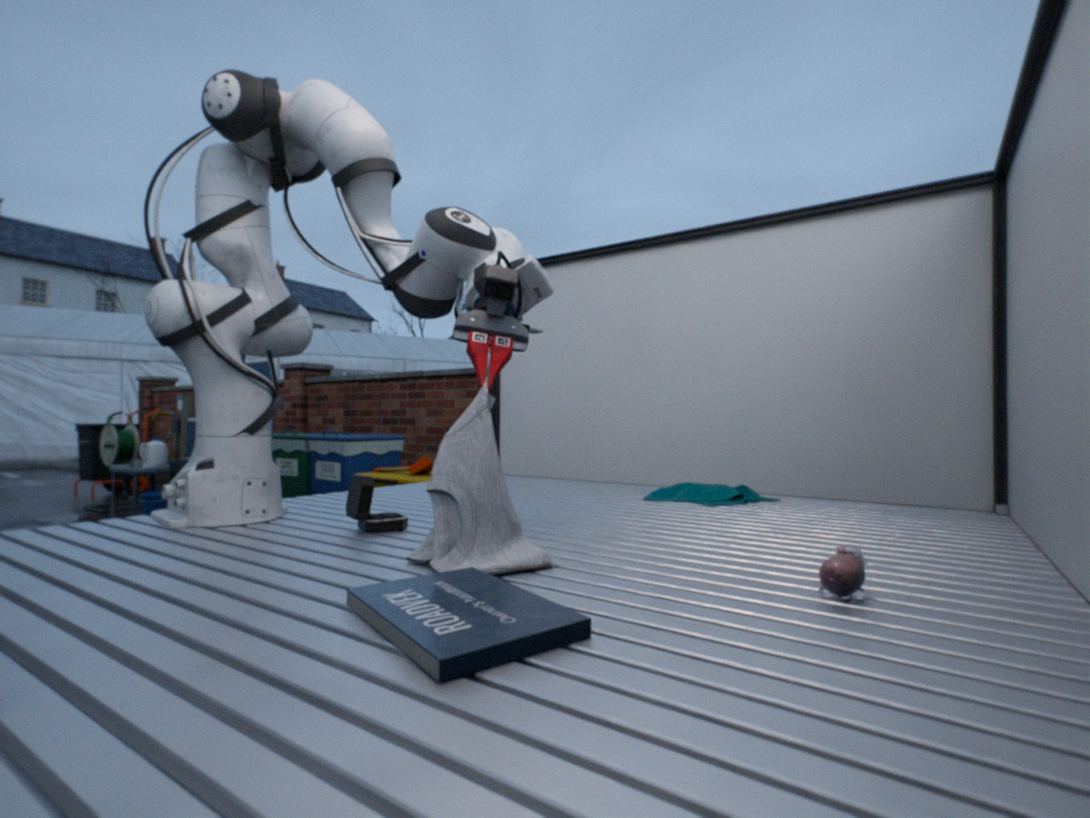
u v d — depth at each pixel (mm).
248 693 347
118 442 5458
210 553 722
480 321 755
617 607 509
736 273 1372
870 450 1208
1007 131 911
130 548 732
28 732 305
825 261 1264
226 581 584
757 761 281
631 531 861
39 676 392
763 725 314
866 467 1212
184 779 277
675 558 696
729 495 1183
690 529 882
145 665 389
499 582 532
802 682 369
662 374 1473
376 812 256
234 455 900
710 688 364
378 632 446
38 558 680
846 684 364
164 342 858
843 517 1008
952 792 263
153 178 880
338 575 608
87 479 6150
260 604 519
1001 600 543
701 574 621
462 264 837
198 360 878
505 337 750
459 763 280
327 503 1128
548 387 1673
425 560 674
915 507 1139
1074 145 590
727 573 627
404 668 381
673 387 1456
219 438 895
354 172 860
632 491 1356
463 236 811
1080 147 567
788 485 1297
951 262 1137
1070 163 605
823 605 521
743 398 1357
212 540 796
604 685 364
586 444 1597
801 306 1289
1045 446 730
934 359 1149
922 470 1157
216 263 938
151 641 427
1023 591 574
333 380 5394
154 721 315
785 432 1303
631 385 1522
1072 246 595
